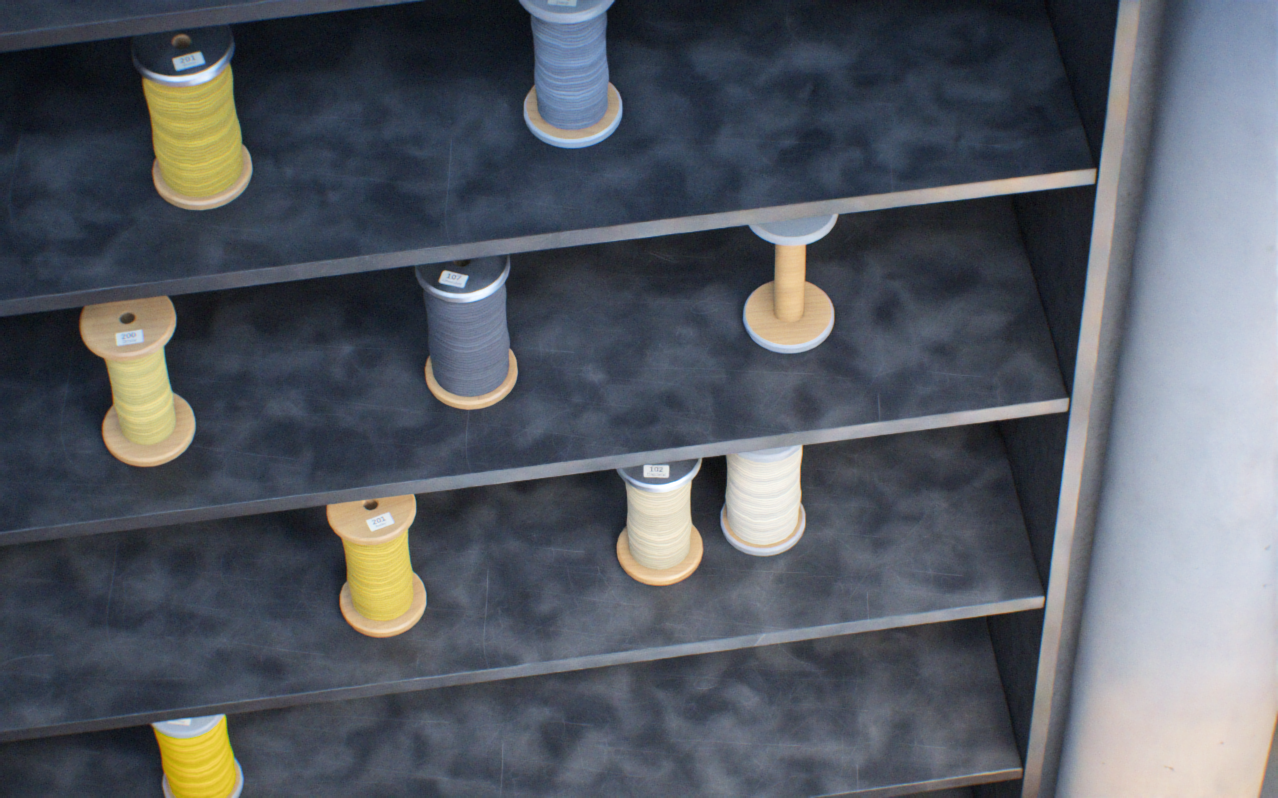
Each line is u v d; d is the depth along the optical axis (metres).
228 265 2.735
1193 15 2.812
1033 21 2.889
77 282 2.727
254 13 2.514
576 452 2.982
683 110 2.831
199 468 2.978
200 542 3.291
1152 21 3.179
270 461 2.981
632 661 3.217
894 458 3.339
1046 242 3.028
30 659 3.210
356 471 2.973
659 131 2.817
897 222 3.140
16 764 3.483
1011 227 3.134
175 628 3.229
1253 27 2.761
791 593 3.242
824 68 2.858
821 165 2.791
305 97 2.848
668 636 3.214
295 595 3.251
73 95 2.856
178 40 2.687
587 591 3.248
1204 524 3.247
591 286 3.098
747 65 2.862
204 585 3.260
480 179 2.788
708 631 3.217
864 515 3.297
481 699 3.524
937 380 3.024
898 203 2.782
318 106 2.842
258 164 2.803
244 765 3.478
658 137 2.813
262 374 3.042
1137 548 3.329
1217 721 3.499
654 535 3.209
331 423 3.006
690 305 3.082
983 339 3.052
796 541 3.275
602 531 3.291
